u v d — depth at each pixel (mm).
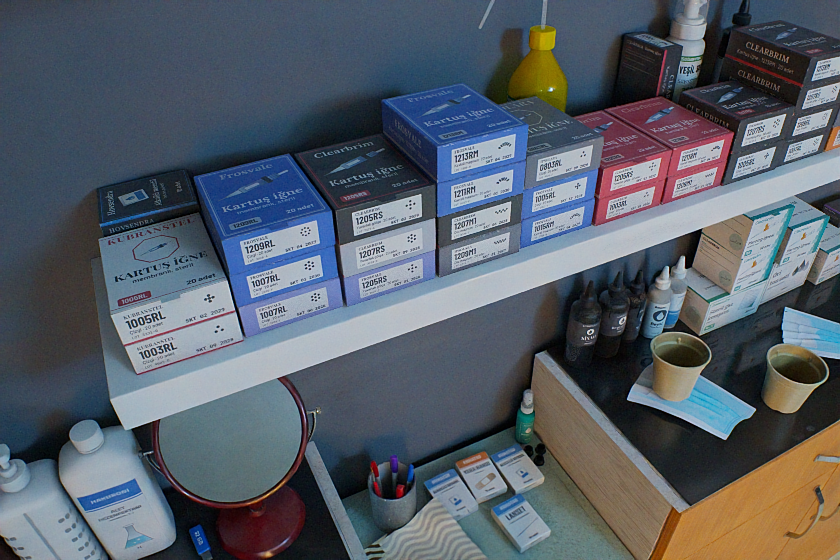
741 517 1047
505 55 805
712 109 773
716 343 1154
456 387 1149
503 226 665
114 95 628
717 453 967
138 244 598
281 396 789
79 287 725
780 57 774
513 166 624
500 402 1239
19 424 789
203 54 644
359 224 582
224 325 578
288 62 688
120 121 644
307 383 976
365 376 1025
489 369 1163
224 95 678
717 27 940
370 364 1015
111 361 581
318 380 983
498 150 605
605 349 1120
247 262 556
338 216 567
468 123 609
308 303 611
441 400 1151
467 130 597
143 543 840
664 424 1015
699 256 1178
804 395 985
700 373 1098
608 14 839
